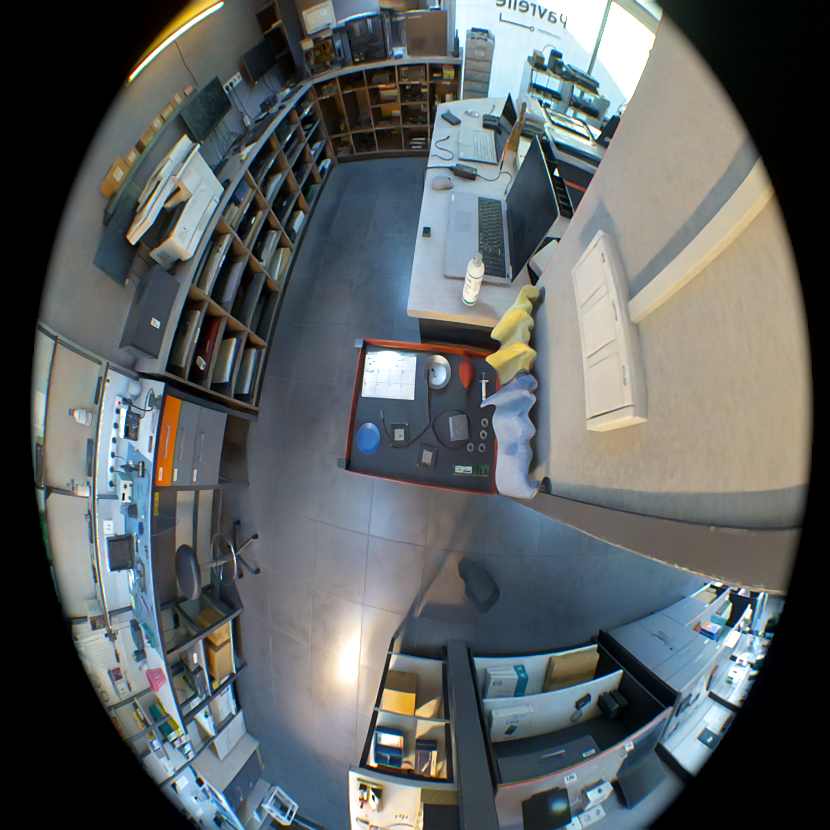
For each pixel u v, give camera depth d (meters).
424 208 0.772
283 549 1.419
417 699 1.068
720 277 0.070
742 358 0.057
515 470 0.410
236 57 0.612
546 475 0.396
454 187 0.791
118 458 0.606
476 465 0.694
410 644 1.273
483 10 0.840
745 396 0.055
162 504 0.953
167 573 0.903
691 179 0.072
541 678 1.077
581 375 0.306
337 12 0.838
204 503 1.405
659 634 0.817
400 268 1.773
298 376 1.650
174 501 1.071
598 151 0.826
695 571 0.080
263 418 1.606
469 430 0.717
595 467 0.256
